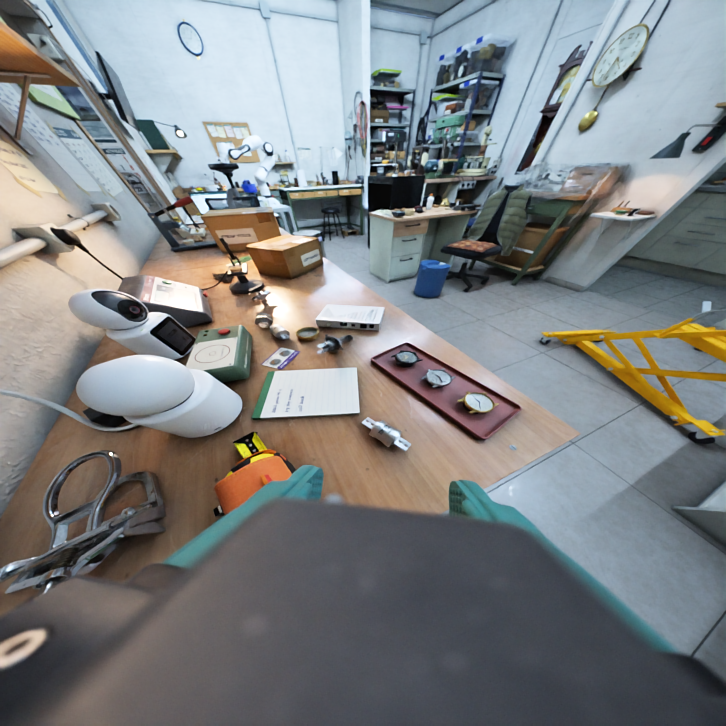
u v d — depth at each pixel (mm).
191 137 2827
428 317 1909
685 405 1175
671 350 1509
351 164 3588
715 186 1965
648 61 1370
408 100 3336
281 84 2752
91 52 1994
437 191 3025
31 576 153
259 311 510
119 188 960
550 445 255
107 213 697
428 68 3125
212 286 599
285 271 635
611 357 1360
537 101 2370
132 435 277
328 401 301
